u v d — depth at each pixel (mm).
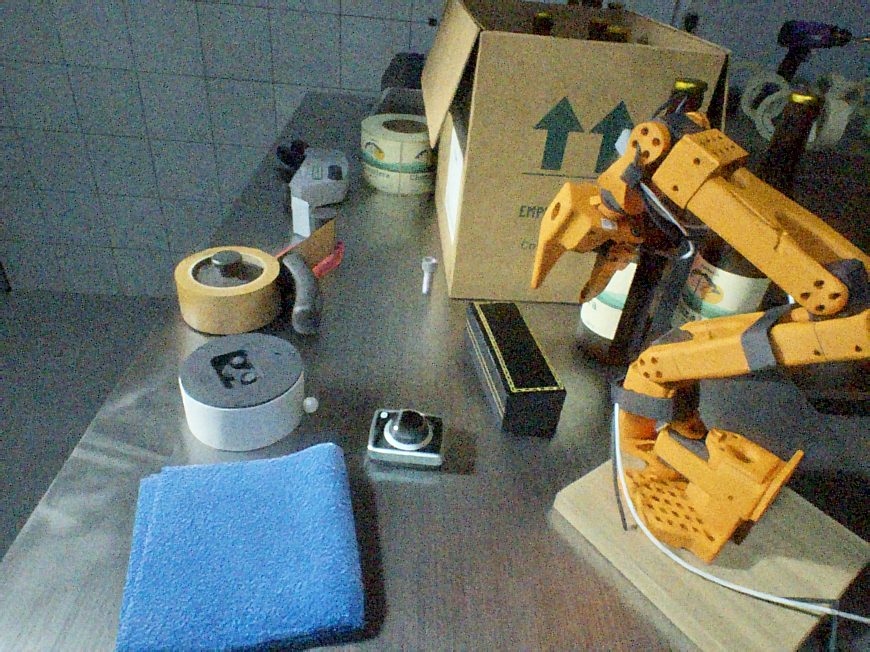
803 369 1881
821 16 1682
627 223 431
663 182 369
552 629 391
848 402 2020
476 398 576
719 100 616
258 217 863
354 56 1716
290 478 460
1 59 1700
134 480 460
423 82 832
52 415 1649
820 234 352
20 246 2040
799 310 372
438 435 506
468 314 634
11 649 352
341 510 432
